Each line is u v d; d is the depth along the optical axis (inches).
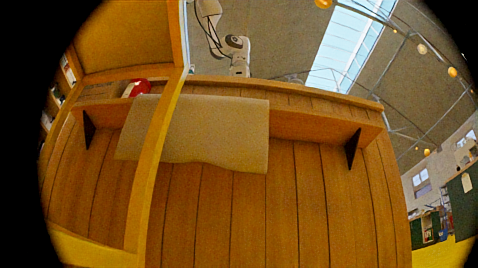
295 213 23.97
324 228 23.48
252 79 31.92
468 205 57.38
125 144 17.20
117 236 18.66
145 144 14.32
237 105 21.11
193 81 30.34
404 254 22.75
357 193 26.48
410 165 407.39
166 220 21.07
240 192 23.99
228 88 31.53
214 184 24.00
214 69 237.88
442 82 226.84
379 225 24.59
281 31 230.85
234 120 20.35
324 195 25.52
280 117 24.31
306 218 23.78
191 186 23.48
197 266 19.31
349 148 27.96
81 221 17.85
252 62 259.59
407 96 298.99
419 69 244.60
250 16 190.89
